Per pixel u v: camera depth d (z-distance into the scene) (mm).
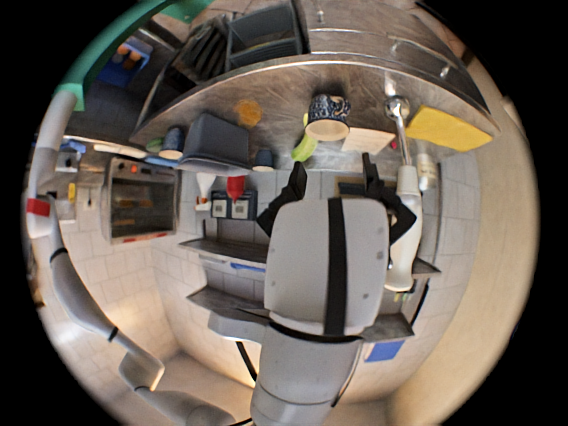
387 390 513
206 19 235
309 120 241
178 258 931
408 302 535
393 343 445
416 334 500
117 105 458
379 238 91
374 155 513
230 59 400
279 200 167
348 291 82
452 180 427
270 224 158
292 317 89
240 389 851
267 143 527
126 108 557
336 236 100
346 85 192
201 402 74
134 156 476
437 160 357
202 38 263
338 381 52
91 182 291
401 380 483
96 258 514
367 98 213
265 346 80
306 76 188
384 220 96
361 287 81
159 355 846
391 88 158
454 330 326
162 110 251
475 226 369
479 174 321
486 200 284
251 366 89
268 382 60
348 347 63
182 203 880
